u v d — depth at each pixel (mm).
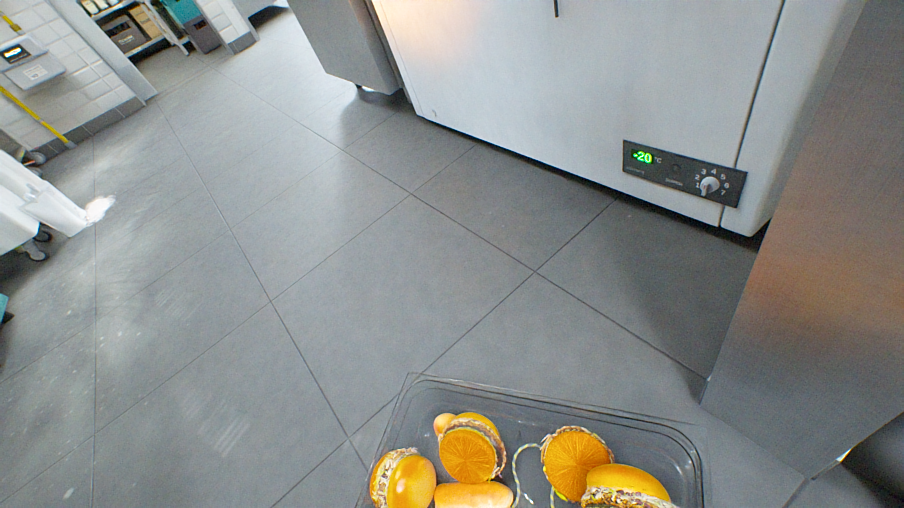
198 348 1263
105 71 3463
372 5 1494
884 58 262
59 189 2847
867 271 350
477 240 1162
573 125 1014
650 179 929
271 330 1205
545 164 1281
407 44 1385
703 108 732
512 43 995
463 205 1284
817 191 337
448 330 993
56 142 3494
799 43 578
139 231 1980
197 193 2051
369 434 884
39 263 2108
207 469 964
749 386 569
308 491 846
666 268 905
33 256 2069
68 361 1450
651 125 838
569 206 1128
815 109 666
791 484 611
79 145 3502
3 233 1943
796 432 559
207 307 1388
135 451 1076
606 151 984
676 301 848
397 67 1660
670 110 784
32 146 3434
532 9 883
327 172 1732
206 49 4345
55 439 1208
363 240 1339
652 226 991
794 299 420
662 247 943
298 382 1043
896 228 315
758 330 486
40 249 2072
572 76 916
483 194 1287
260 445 958
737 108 689
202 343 1273
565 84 947
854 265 355
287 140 2109
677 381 748
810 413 514
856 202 323
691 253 908
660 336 812
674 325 817
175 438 1059
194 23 4197
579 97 940
